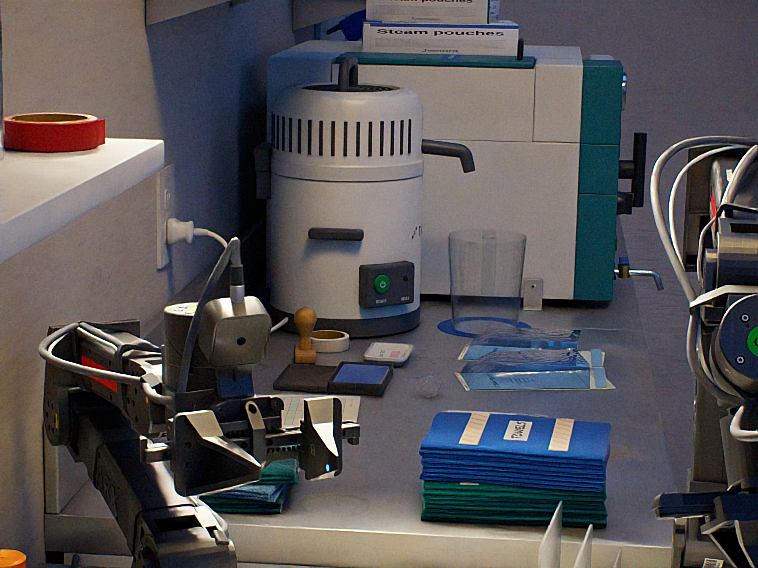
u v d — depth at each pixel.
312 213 2.489
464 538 1.705
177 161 2.306
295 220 2.507
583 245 2.723
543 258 2.734
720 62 3.936
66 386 1.609
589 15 3.946
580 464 1.718
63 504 1.760
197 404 1.314
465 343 2.505
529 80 2.680
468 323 2.630
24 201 0.911
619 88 2.668
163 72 2.204
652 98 3.969
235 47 2.691
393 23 2.850
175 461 1.232
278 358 2.398
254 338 1.285
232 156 2.701
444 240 2.745
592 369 2.369
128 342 1.550
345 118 2.453
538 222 2.723
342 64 2.494
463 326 2.609
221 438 1.222
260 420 1.265
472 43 2.858
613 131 2.682
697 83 3.951
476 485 1.739
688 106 3.964
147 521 1.438
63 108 1.761
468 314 2.696
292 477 1.767
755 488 1.195
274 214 2.552
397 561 1.717
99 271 1.927
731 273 1.237
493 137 2.704
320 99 2.463
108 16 1.923
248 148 2.840
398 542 1.713
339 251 2.490
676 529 1.525
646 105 3.974
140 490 1.490
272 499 1.752
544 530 1.726
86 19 1.834
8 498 1.629
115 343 1.483
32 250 1.674
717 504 1.194
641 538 1.708
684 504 1.206
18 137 1.109
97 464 1.560
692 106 3.963
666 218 4.021
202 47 2.440
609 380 2.312
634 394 2.244
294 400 2.170
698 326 1.233
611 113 2.677
